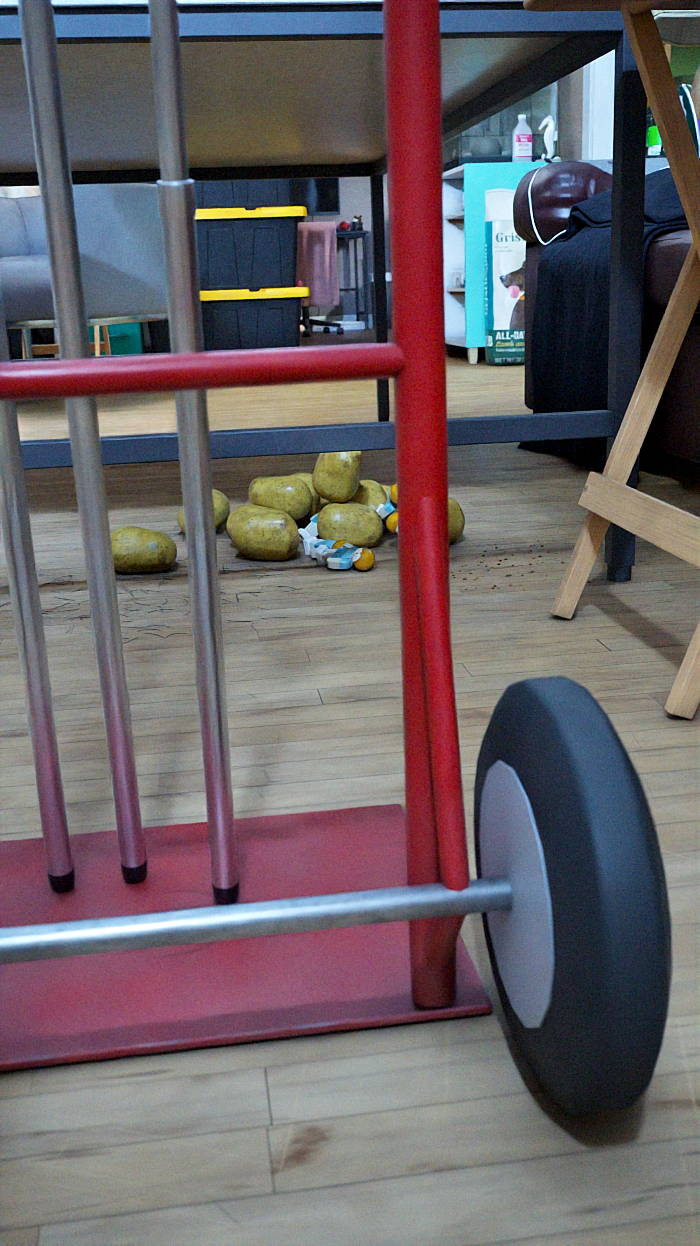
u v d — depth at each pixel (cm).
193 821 89.6
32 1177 54.2
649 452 261.1
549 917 51.0
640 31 120.0
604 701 111.3
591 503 131.9
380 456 270.4
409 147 52.6
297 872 79.8
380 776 96.4
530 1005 55.0
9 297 383.8
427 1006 64.3
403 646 59.2
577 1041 49.9
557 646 128.2
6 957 53.4
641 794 50.3
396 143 52.8
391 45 51.8
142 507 218.7
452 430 145.5
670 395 213.3
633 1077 49.7
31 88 57.9
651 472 235.4
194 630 67.2
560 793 50.2
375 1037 63.2
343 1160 54.5
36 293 379.8
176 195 56.2
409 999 65.0
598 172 264.9
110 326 554.1
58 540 192.6
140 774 98.6
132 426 347.9
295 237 538.9
